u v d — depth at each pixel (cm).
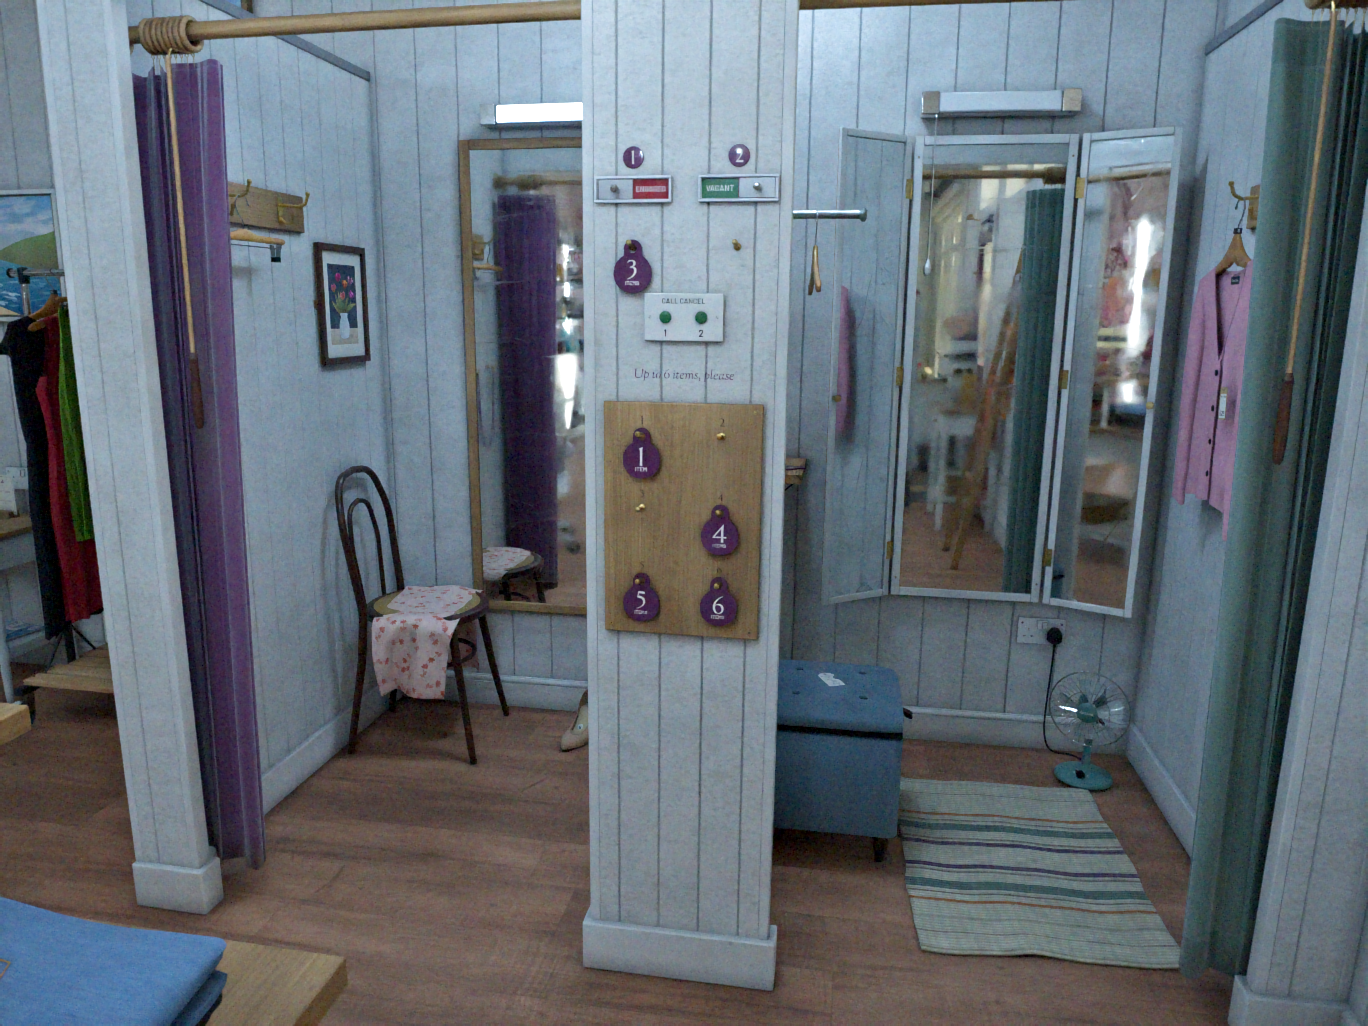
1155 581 285.9
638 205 169.4
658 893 197.1
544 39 290.5
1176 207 269.4
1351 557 160.3
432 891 228.1
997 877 235.1
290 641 273.1
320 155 276.8
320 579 287.8
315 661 286.9
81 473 294.0
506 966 202.1
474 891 228.4
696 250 169.2
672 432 175.2
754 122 163.1
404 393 321.7
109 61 181.1
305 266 272.0
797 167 285.2
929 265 278.3
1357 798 168.1
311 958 88.8
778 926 216.4
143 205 204.6
